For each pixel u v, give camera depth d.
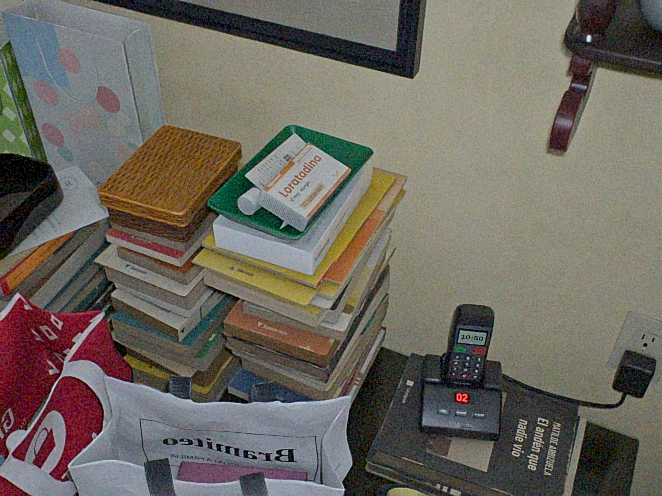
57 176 1.099
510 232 0.990
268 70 0.999
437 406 1.020
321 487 0.758
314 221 0.811
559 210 0.936
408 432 1.028
